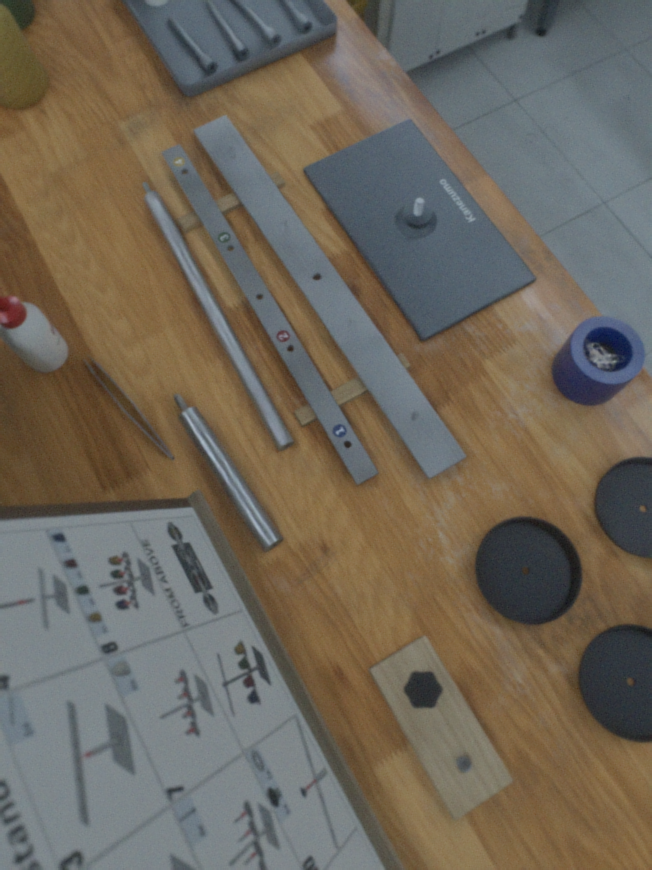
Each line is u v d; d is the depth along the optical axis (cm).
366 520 63.9
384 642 60.3
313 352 69.8
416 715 57.0
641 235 168.8
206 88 80.7
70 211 75.6
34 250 73.9
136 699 43.5
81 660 41.9
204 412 67.6
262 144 78.7
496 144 178.2
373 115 80.1
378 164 76.7
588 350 69.5
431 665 58.3
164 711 44.9
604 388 63.3
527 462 65.8
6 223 75.1
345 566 62.5
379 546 63.1
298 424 67.1
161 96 81.2
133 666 45.1
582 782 56.5
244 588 60.2
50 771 35.7
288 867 45.2
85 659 42.2
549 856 54.6
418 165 76.7
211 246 74.0
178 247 72.0
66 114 80.3
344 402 67.1
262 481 65.2
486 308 71.5
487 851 54.8
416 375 68.9
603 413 67.5
